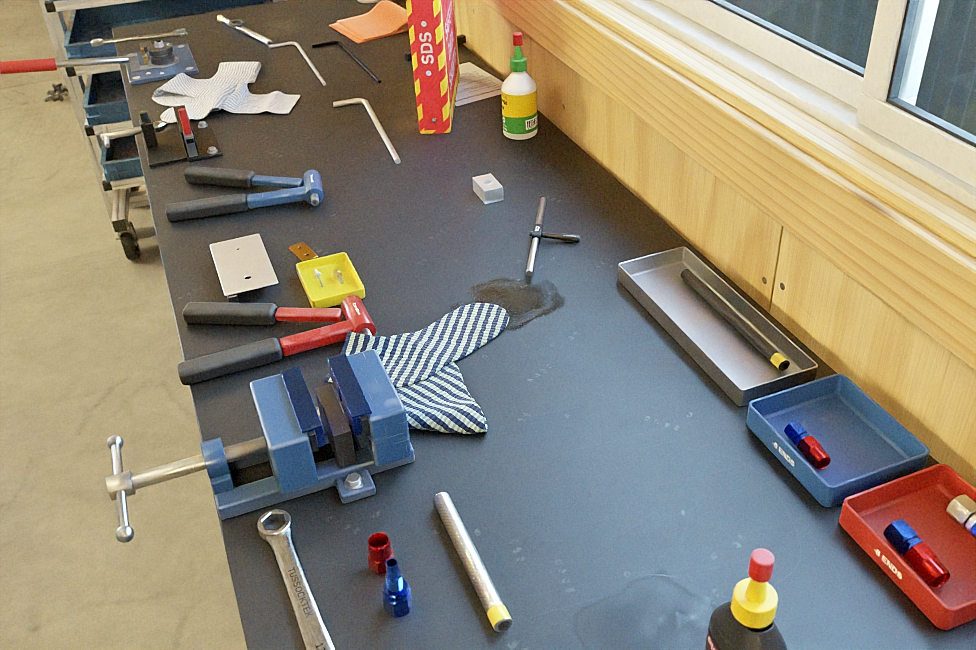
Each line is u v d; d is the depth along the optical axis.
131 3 3.020
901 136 0.955
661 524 0.891
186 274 1.292
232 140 1.640
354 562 0.872
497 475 0.954
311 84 1.833
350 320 1.147
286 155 1.581
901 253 0.905
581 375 1.076
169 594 2.001
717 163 1.167
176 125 1.704
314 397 1.067
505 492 0.934
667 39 1.286
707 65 1.203
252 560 0.880
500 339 1.138
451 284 1.241
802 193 1.024
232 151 1.604
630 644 0.788
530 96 1.543
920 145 0.934
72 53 2.703
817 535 0.872
